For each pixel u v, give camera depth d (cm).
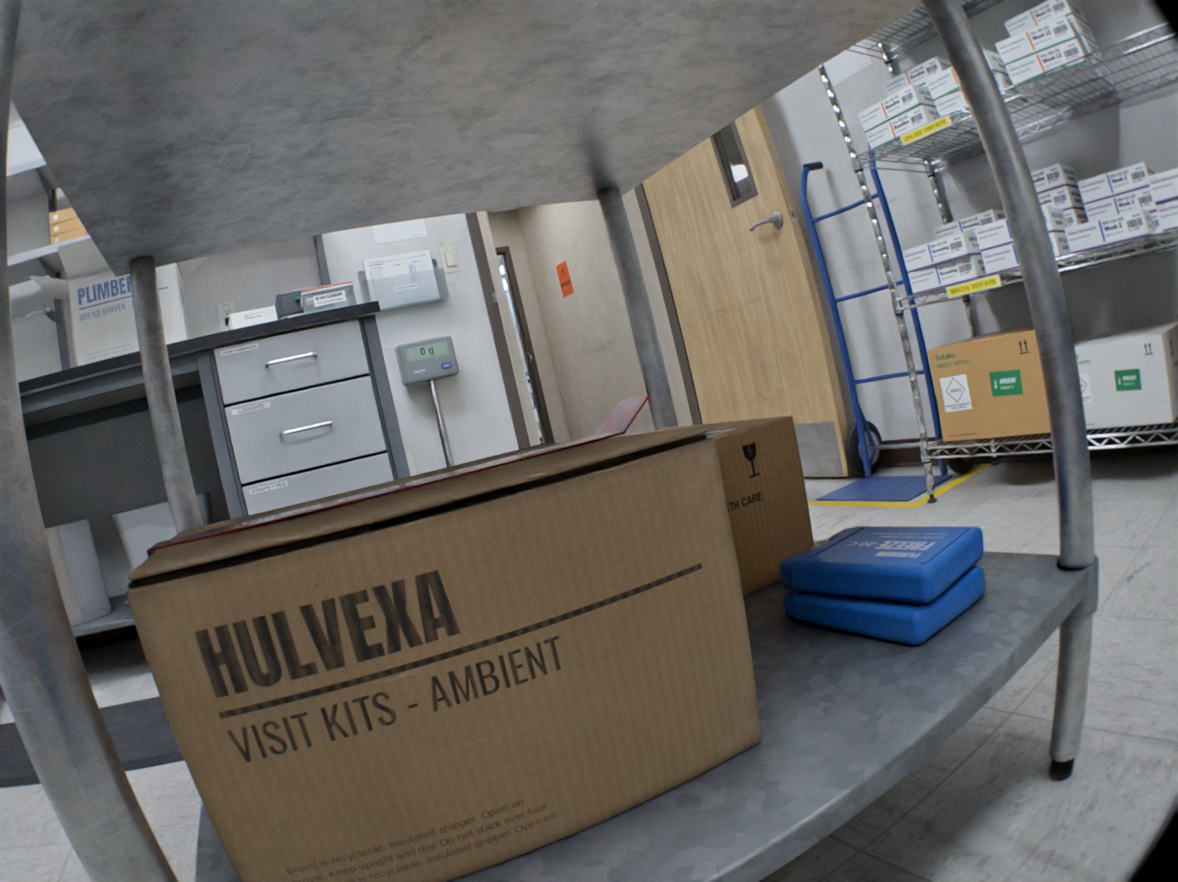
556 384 681.0
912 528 57.7
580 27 55.6
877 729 37.9
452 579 35.4
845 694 44.3
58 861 71.6
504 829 35.2
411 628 34.5
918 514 164.4
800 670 51.0
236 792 30.5
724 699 40.8
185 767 109.1
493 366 288.0
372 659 33.7
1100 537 99.6
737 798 36.0
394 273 273.9
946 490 177.2
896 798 59.5
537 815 36.0
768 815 33.2
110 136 51.2
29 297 222.6
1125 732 47.1
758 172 241.9
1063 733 47.1
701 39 60.9
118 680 173.8
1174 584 68.0
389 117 66.8
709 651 40.5
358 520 34.1
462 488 38.0
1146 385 104.8
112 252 79.1
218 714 30.7
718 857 30.7
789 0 53.2
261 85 52.6
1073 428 46.1
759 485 74.7
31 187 211.8
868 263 224.4
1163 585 69.9
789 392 257.4
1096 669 62.1
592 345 601.3
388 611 34.2
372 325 199.5
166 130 54.4
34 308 223.4
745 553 73.8
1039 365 135.0
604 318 572.4
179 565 30.7
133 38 38.7
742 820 33.6
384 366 200.0
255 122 59.2
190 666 30.4
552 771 36.5
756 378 274.9
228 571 31.6
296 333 190.3
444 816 34.1
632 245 111.3
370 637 33.8
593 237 557.8
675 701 39.5
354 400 194.9
